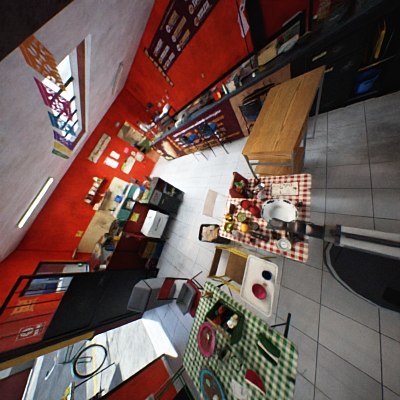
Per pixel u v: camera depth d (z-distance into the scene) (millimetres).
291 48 1325
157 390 1470
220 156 2983
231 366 847
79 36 1098
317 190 1468
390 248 412
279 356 696
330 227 551
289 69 1451
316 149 1650
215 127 2389
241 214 1231
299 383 1006
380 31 1077
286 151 1006
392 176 1121
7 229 1968
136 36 2559
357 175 1284
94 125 3756
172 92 4108
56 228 3585
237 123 2399
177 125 3002
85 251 4138
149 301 1856
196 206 2833
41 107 1170
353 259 950
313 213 1408
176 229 2978
